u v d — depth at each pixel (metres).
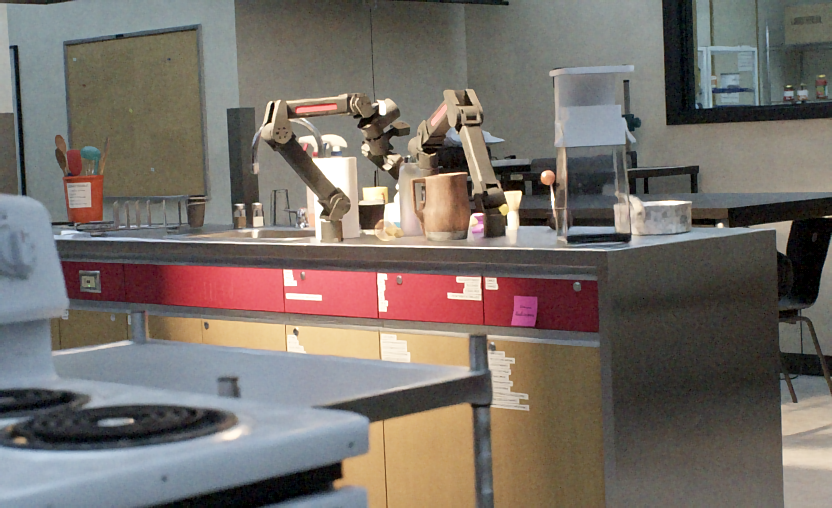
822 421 6.463
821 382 7.428
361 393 2.031
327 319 4.528
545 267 3.970
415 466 4.309
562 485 3.964
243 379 2.198
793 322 6.500
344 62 8.346
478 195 4.479
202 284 4.874
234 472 1.514
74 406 1.754
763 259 4.263
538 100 8.674
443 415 4.224
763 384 4.271
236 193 7.915
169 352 2.525
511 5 8.753
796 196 6.412
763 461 4.276
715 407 4.113
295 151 4.446
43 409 1.733
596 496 3.893
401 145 8.650
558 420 3.957
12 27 9.162
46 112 8.992
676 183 8.102
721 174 7.916
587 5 8.401
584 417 3.900
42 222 1.992
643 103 8.204
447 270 4.197
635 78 8.226
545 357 3.970
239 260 4.772
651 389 3.917
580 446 3.916
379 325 4.387
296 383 2.140
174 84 8.168
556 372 3.950
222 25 7.894
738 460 4.191
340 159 4.650
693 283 4.037
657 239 4.065
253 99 7.916
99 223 5.787
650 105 8.175
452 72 8.927
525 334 4.030
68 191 6.255
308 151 8.177
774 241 4.300
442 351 4.209
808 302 6.540
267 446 1.543
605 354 3.815
